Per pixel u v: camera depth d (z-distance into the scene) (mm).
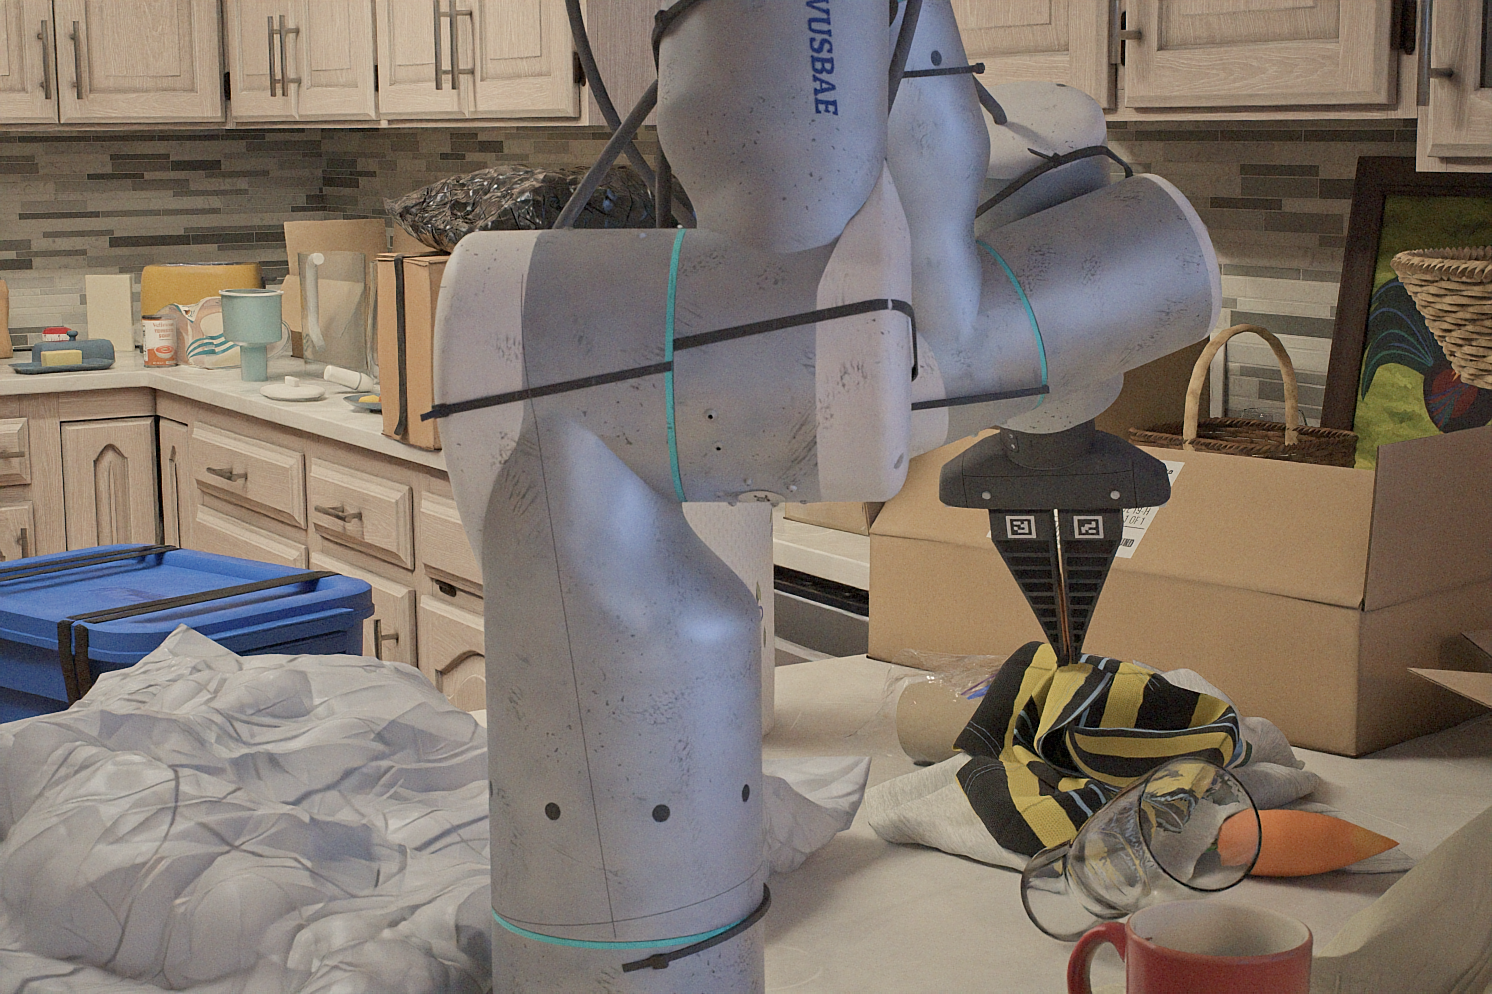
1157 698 1647
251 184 5433
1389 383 2690
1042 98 1378
